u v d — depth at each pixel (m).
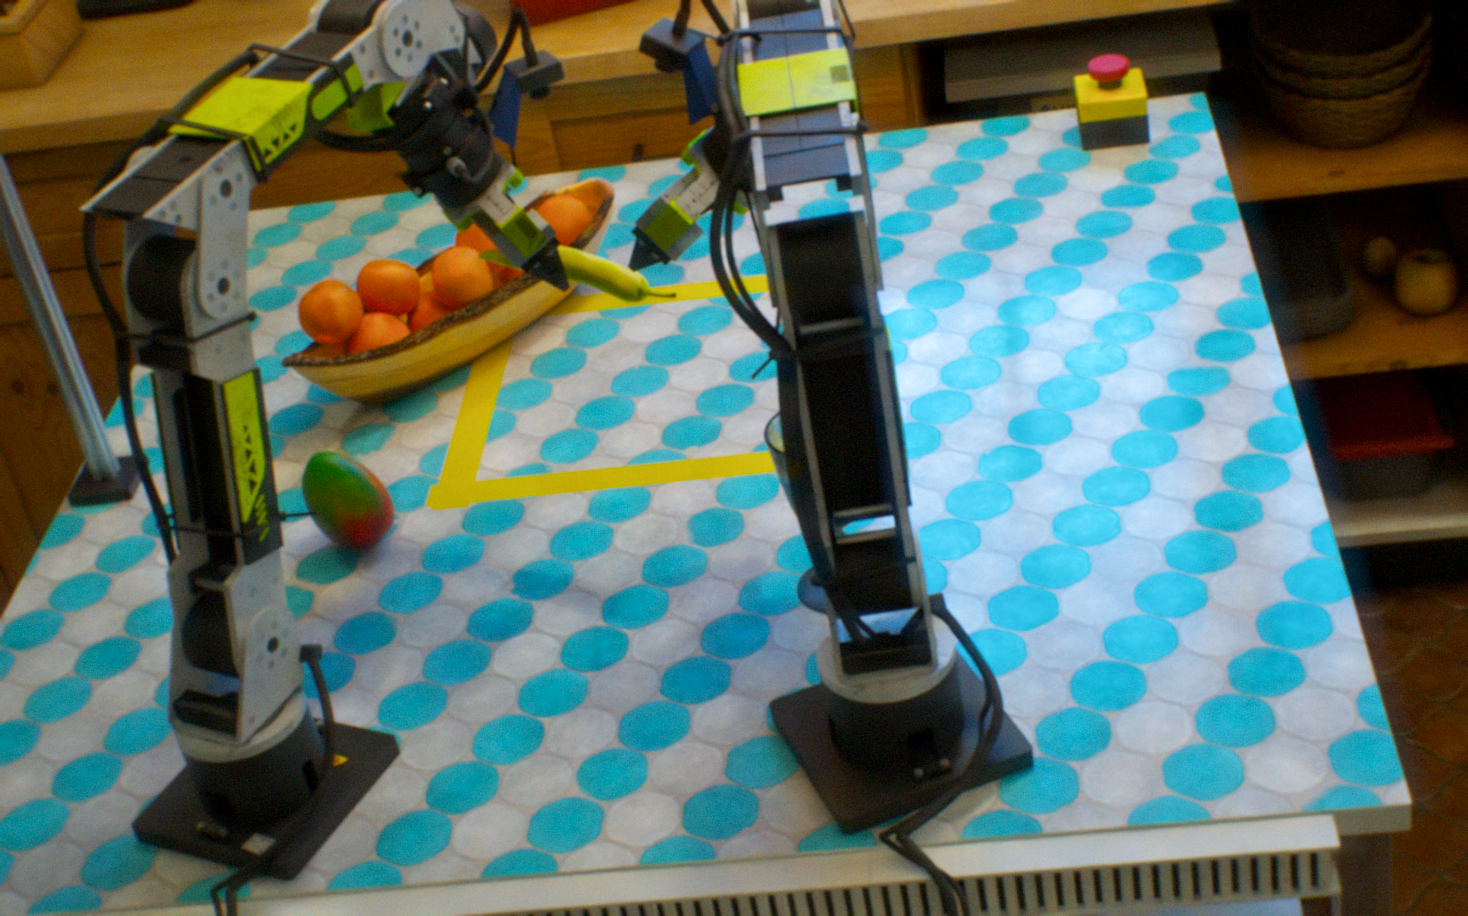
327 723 1.554
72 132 2.532
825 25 1.444
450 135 1.643
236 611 1.521
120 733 1.720
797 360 1.350
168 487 1.533
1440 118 2.597
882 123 2.484
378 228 2.393
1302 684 1.545
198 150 1.462
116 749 1.703
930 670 1.486
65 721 1.744
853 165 1.279
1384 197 2.966
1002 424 1.878
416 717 1.676
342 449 2.021
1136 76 2.275
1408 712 2.664
